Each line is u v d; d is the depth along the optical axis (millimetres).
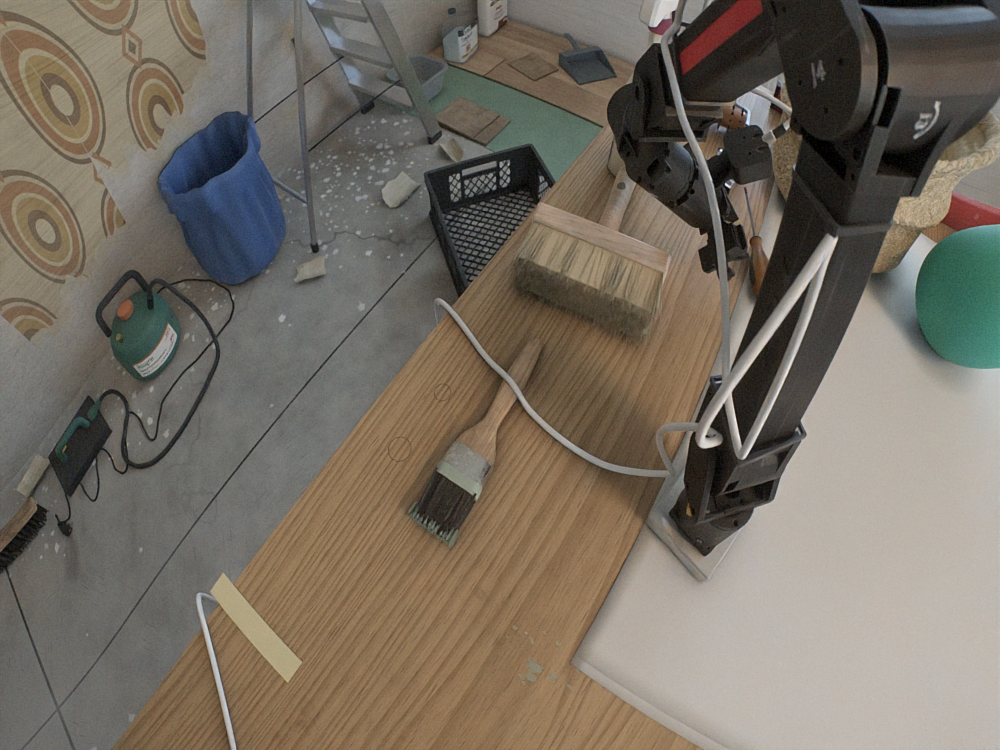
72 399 1418
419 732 362
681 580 415
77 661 980
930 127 146
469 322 567
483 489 472
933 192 433
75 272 1264
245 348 1489
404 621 413
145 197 1418
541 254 542
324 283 1602
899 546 394
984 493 411
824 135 168
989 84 136
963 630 347
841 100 150
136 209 1404
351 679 386
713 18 259
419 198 1778
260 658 392
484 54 2289
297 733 358
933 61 132
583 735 354
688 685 366
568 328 558
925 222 455
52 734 894
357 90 1962
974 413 462
